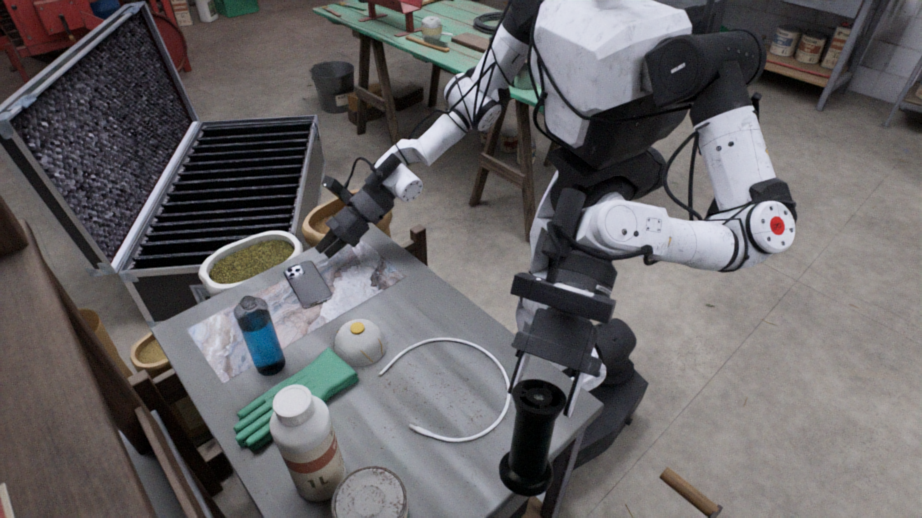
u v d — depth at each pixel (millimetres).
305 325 1164
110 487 382
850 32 3395
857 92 4008
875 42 3777
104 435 414
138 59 2458
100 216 2022
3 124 1569
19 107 1623
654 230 698
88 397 441
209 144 2829
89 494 378
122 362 1759
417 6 2683
